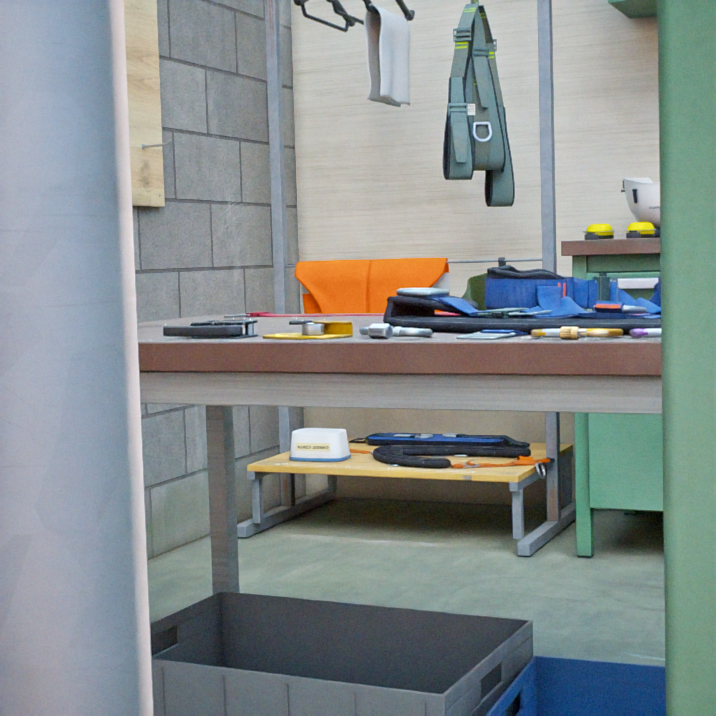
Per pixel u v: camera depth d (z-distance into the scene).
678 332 0.317
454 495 4.375
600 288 2.059
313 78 4.462
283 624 2.372
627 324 1.600
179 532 3.816
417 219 4.355
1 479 0.227
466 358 1.583
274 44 4.077
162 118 3.725
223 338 1.778
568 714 2.131
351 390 1.662
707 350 0.314
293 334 1.778
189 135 3.862
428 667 2.256
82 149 0.230
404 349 1.614
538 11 3.744
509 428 4.281
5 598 0.229
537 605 3.082
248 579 3.413
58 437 0.229
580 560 3.515
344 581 3.363
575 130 4.124
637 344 1.501
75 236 0.229
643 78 4.028
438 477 3.672
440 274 3.908
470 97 3.808
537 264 4.206
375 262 4.008
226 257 4.068
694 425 0.317
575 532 3.864
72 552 0.231
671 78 0.313
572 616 2.981
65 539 0.231
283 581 3.381
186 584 3.380
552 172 3.768
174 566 3.583
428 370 1.604
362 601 3.163
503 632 2.192
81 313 0.230
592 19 4.075
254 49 4.234
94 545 0.234
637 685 2.087
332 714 1.892
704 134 0.311
